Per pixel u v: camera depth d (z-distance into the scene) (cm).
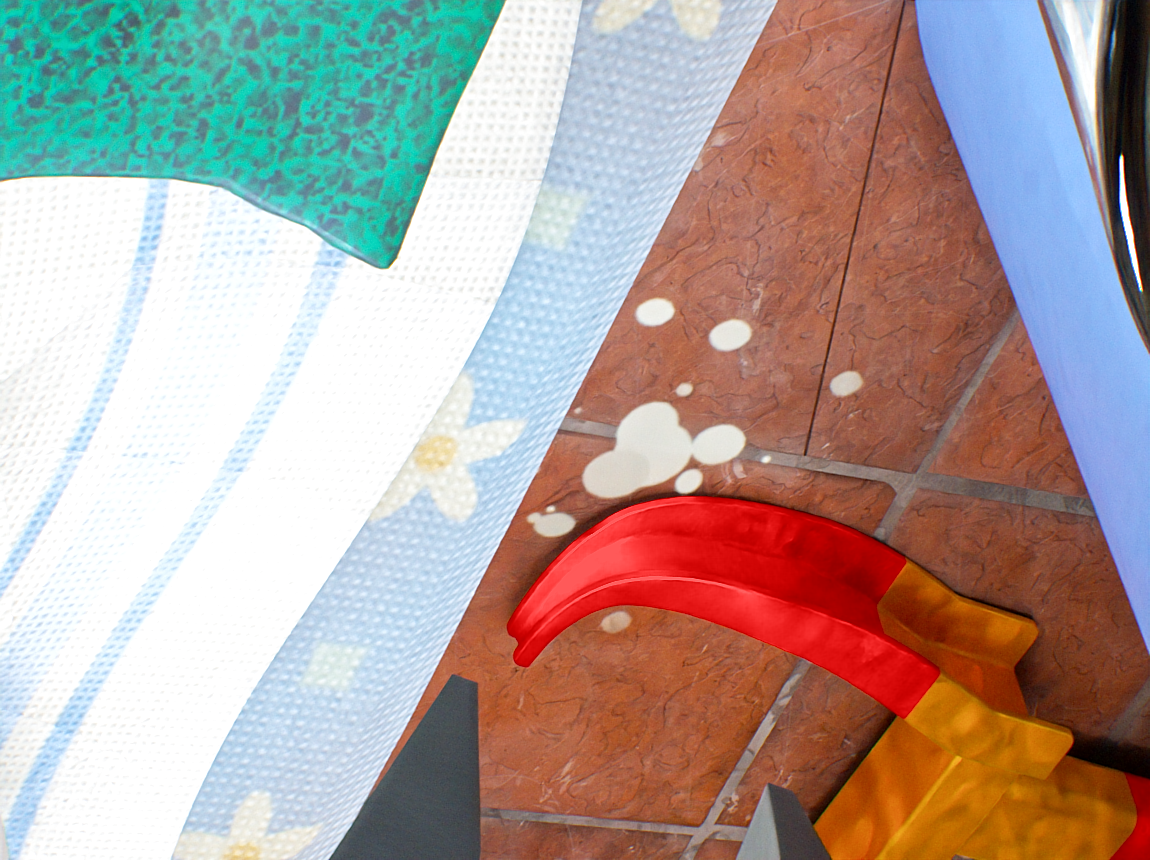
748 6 35.3
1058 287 150.3
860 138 172.5
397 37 30.0
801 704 205.4
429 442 38.1
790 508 191.7
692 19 34.9
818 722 207.3
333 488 38.0
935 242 179.9
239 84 29.8
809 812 213.8
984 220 179.9
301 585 39.0
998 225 159.3
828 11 165.6
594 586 183.2
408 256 35.7
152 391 36.0
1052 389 157.1
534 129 35.1
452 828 15.5
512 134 35.0
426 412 37.6
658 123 35.8
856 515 194.1
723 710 203.1
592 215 36.4
